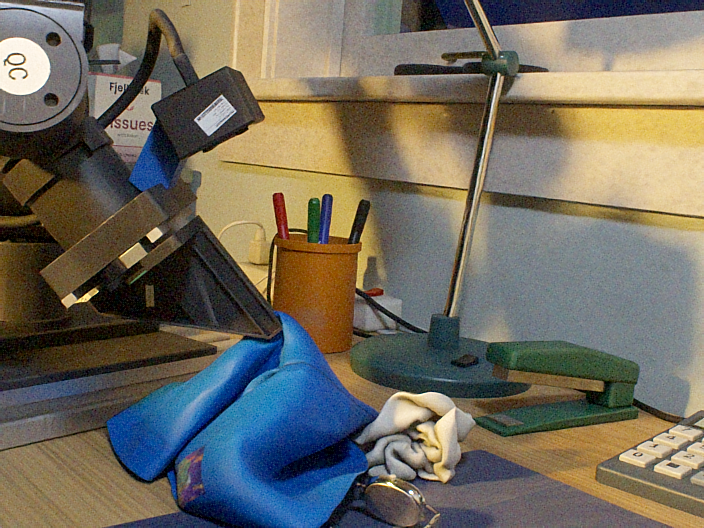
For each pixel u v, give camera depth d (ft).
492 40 2.521
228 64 4.197
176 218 1.595
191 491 1.462
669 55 2.781
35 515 1.439
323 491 1.475
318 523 1.379
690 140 2.322
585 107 2.576
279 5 3.865
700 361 2.359
